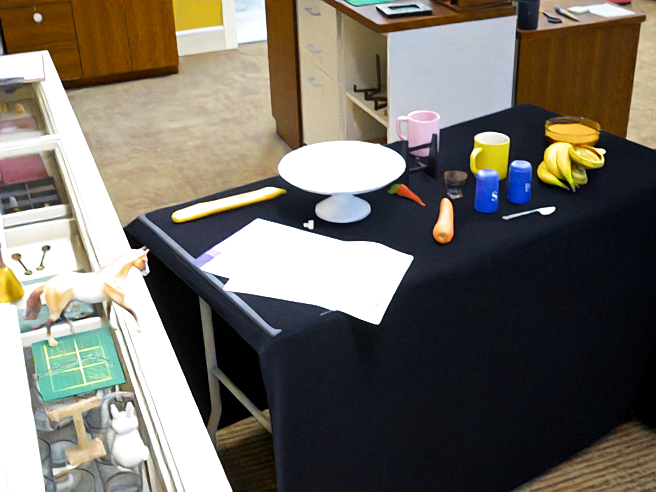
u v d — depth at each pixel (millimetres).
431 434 2007
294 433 1773
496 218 2030
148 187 4056
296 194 2177
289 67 4168
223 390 2472
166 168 4238
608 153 2330
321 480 1865
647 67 5310
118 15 5174
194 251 1940
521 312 2020
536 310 2048
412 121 2317
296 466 1813
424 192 2163
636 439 2484
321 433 1811
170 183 4086
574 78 3515
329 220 2047
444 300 1861
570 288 2088
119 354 1687
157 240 2018
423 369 1908
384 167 2039
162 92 5206
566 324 2133
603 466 2396
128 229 2109
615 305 2216
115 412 1284
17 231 2181
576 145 2171
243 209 2114
